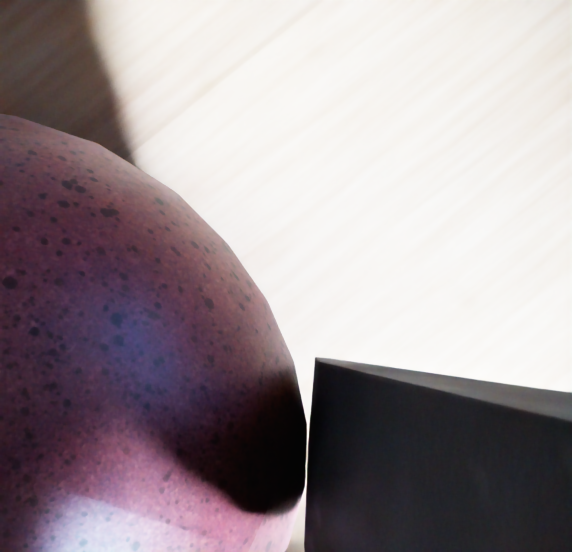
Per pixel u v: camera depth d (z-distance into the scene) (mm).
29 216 87
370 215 138
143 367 85
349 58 139
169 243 93
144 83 140
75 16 140
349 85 139
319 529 88
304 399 138
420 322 138
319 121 139
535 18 138
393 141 138
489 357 137
